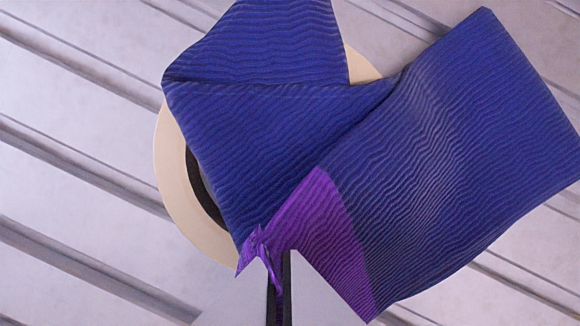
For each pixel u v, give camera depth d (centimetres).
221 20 14.8
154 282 18.4
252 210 15.0
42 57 17.8
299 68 15.1
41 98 17.8
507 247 18.8
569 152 17.7
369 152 14.1
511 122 17.7
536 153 17.8
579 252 19.0
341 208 13.4
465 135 17.6
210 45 15.0
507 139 17.9
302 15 14.7
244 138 15.1
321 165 13.2
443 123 16.9
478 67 17.3
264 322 8.9
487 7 18.3
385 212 14.9
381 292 17.0
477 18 17.1
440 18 18.2
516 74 17.4
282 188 15.2
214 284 18.5
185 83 14.3
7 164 17.9
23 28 18.8
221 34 14.9
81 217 18.1
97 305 18.3
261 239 11.2
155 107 19.2
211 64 15.1
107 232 18.2
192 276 18.4
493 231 18.1
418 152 15.5
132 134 18.0
